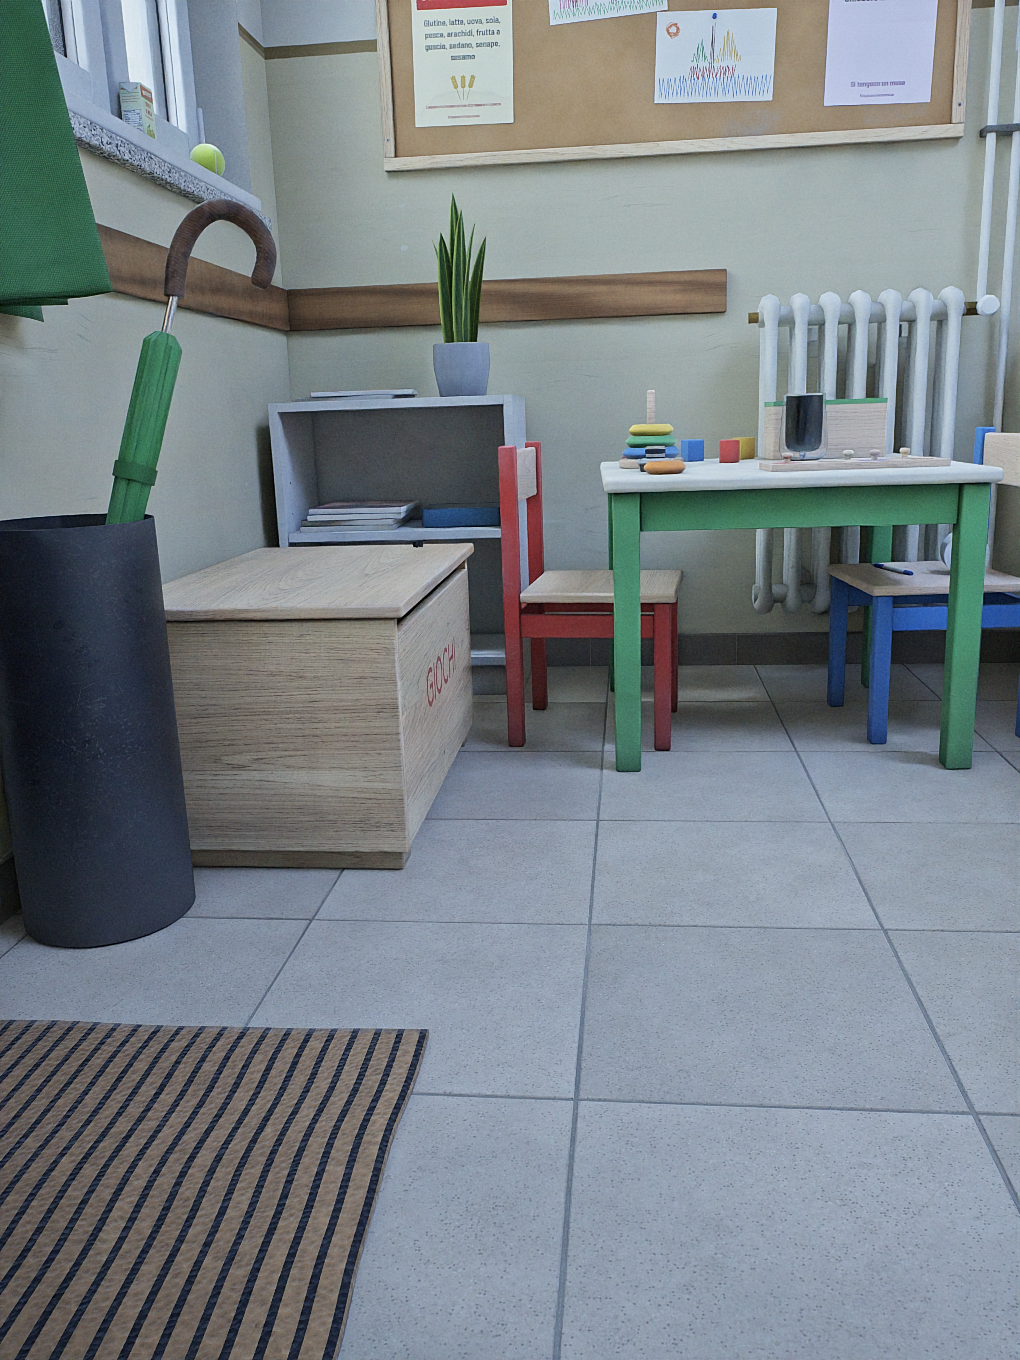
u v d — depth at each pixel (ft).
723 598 8.168
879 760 5.938
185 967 3.927
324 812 4.634
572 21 7.325
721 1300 2.382
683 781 5.711
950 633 5.634
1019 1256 2.477
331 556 5.965
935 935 3.974
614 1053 3.314
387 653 4.439
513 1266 2.496
